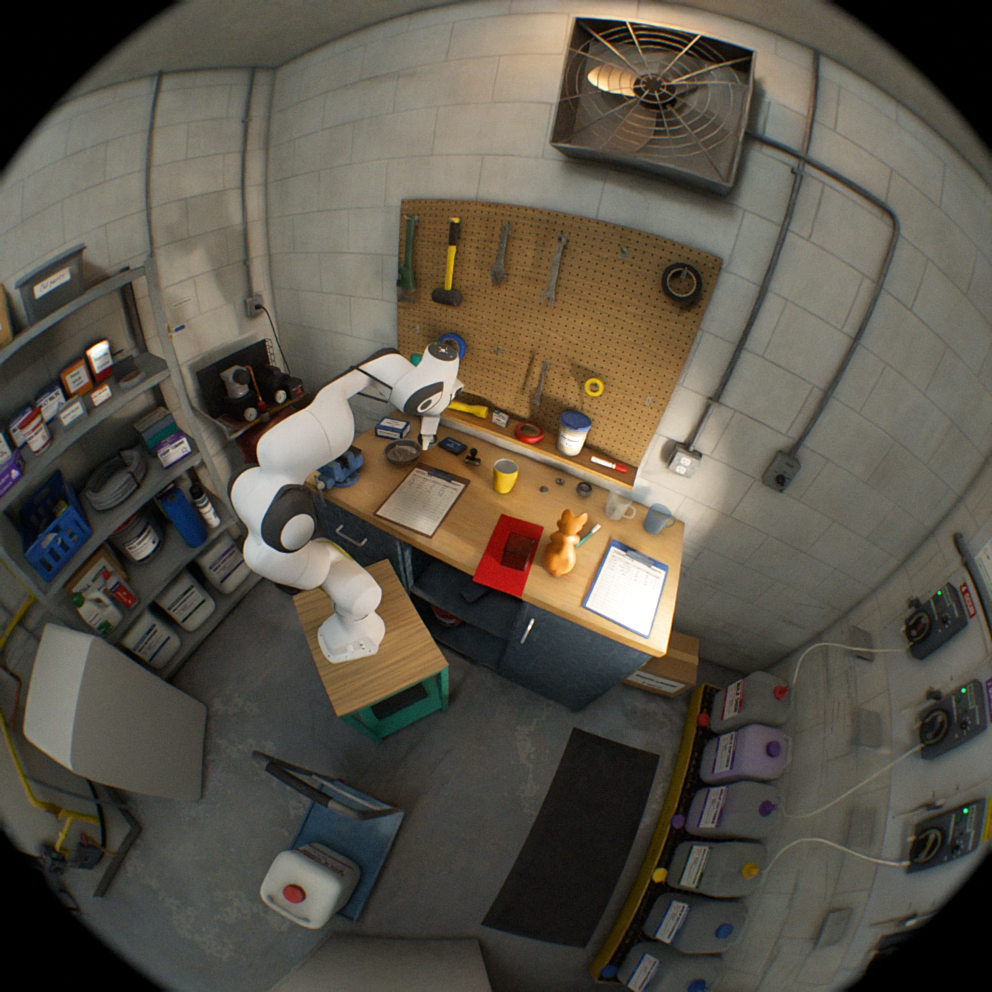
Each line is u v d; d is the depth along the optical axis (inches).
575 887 36.95
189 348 48.54
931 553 29.58
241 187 38.76
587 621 39.60
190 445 46.59
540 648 49.21
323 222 45.64
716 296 32.87
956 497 25.33
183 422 53.90
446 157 33.31
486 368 51.85
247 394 55.47
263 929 19.74
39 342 18.31
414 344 54.30
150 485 39.10
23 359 16.25
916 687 22.94
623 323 39.42
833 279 24.11
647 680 63.45
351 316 56.63
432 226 40.22
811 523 42.76
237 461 71.51
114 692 25.54
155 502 52.69
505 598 59.33
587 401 48.30
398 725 52.50
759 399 37.51
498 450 60.07
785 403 35.94
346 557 32.70
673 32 10.26
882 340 24.20
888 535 35.87
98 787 22.50
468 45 19.94
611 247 34.06
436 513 48.06
